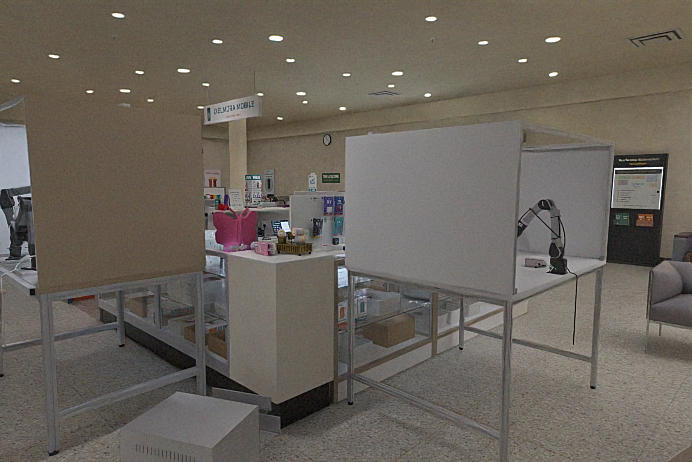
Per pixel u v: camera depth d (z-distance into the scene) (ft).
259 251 9.250
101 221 8.159
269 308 8.536
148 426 6.747
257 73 26.962
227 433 6.545
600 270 10.278
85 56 23.924
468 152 7.244
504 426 7.238
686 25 19.139
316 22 18.418
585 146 10.339
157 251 8.918
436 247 7.797
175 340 11.456
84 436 8.571
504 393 7.217
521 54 22.955
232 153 40.017
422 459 7.838
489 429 7.500
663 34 19.984
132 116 8.394
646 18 18.242
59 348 13.048
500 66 25.242
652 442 8.495
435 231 7.787
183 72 26.951
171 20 18.414
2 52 23.581
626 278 23.029
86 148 7.901
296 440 8.382
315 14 17.561
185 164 9.185
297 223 10.625
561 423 9.074
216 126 51.717
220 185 53.109
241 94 33.359
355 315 10.568
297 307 8.765
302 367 8.987
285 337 8.610
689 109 25.338
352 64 24.787
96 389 10.472
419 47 21.708
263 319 8.701
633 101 27.067
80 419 9.175
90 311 16.726
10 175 11.134
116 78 28.803
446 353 12.670
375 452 8.025
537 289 7.633
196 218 9.446
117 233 8.366
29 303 17.855
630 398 10.185
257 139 53.041
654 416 9.431
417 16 17.739
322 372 9.402
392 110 38.749
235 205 18.592
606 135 28.140
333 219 11.464
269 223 19.850
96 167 8.034
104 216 8.187
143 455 6.593
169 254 9.096
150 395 10.155
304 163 47.911
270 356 8.629
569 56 23.398
